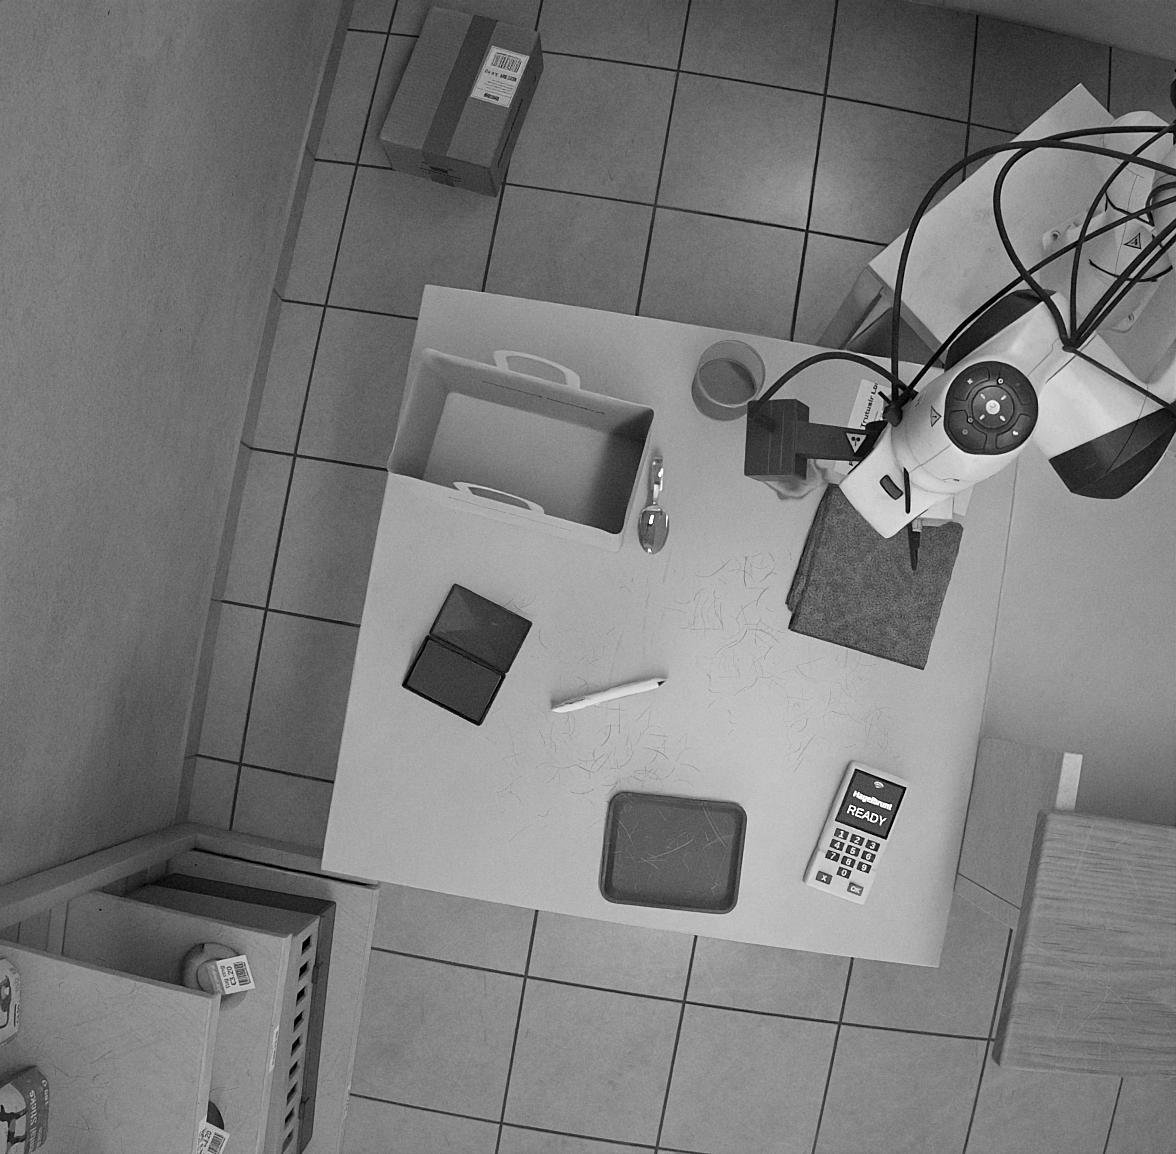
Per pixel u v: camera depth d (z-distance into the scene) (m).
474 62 2.214
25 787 1.550
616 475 1.528
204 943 1.676
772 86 2.364
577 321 1.546
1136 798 1.487
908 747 1.496
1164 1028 1.141
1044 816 1.172
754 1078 2.195
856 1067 2.195
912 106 2.357
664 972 2.214
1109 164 1.356
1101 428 0.892
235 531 2.288
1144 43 2.242
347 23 2.367
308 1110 1.965
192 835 2.130
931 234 1.701
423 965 2.218
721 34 2.373
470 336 1.545
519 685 1.506
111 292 1.586
